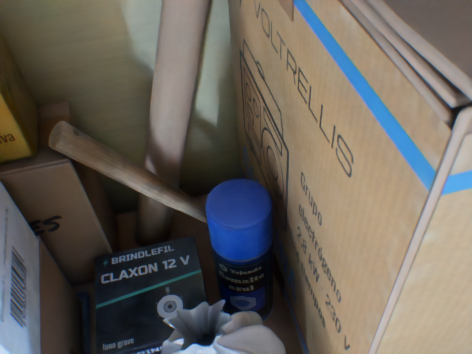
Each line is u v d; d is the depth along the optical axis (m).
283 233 0.489
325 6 0.245
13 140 0.435
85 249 0.560
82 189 0.491
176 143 0.543
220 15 0.534
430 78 0.170
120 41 0.526
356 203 0.264
